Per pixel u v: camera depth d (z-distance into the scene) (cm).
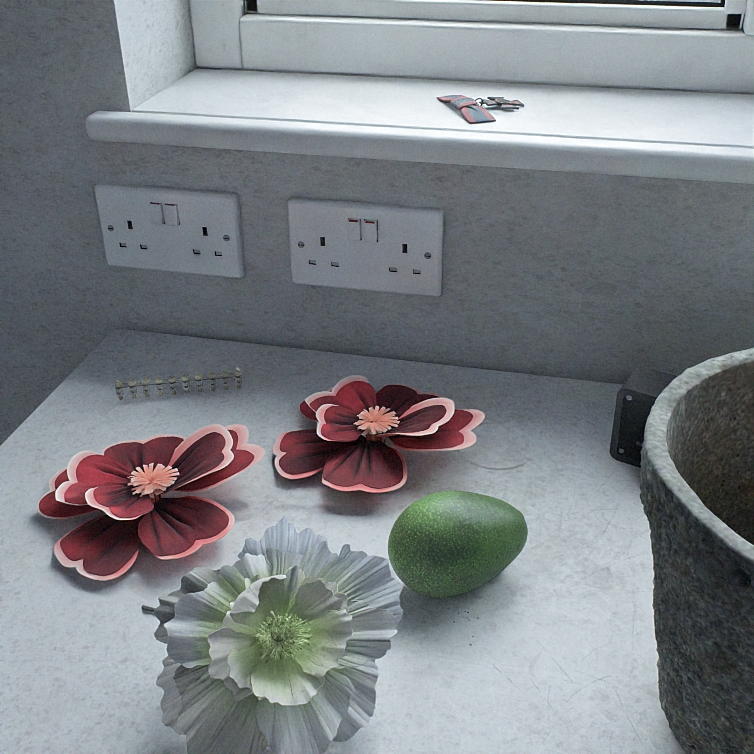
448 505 64.5
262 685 53.9
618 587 67.5
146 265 96.1
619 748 56.4
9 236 99.5
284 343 98.1
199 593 57.4
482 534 63.9
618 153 77.5
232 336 99.2
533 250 86.4
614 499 75.7
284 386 90.6
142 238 94.6
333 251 90.3
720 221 81.1
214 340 98.2
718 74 89.3
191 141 85.9
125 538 71.0
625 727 57.6
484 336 92.1
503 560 65.3
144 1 89.2
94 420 86.3
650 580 68.0
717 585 44.0
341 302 94.0
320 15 97.4
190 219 92.2
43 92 90.1
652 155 77.0
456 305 91.1
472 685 60.4
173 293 98.2
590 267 86.0
